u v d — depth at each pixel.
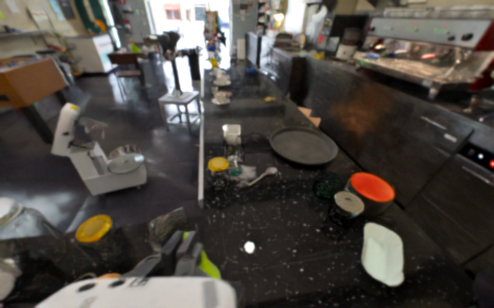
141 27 6.727
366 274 0.434
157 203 1.728
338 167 0.742
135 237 0.494
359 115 2.040
